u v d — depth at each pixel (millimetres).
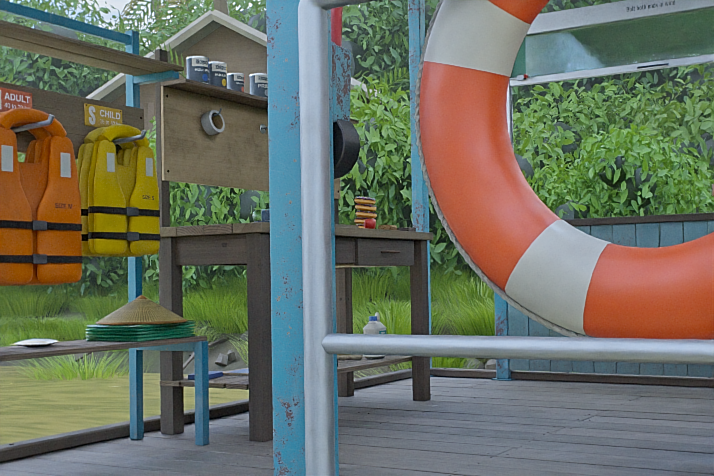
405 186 12829
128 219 3876
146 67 3943
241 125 4726
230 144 4649
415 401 5136
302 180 1359
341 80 1528
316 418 1337
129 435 4172
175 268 4221
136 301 3783
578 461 3425
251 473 3323
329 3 1347
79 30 3879
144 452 3768
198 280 14243
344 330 5378
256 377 3964
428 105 1325
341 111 1530
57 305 15832
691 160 11834
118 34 4058
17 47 3576
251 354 3978
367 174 12822
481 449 3694
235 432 4220
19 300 15347
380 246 4809
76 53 3691
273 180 1464
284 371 1448
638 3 5670
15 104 3559
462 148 1299
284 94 1457
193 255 4172
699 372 5500
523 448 3698
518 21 1283
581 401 5016
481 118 1298
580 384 5782
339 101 1524
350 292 5422
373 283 13177
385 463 3445
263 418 3946
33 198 3483
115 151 3794
